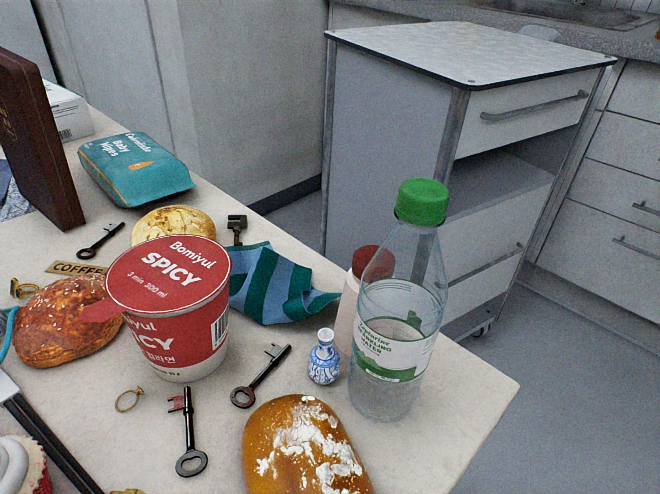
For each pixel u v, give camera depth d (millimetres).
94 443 335
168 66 1391
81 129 776
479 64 752
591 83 876
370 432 354
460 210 865
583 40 1068
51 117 478
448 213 853
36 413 347
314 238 1774
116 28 1550
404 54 785
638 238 1203
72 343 385
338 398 378
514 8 1553
